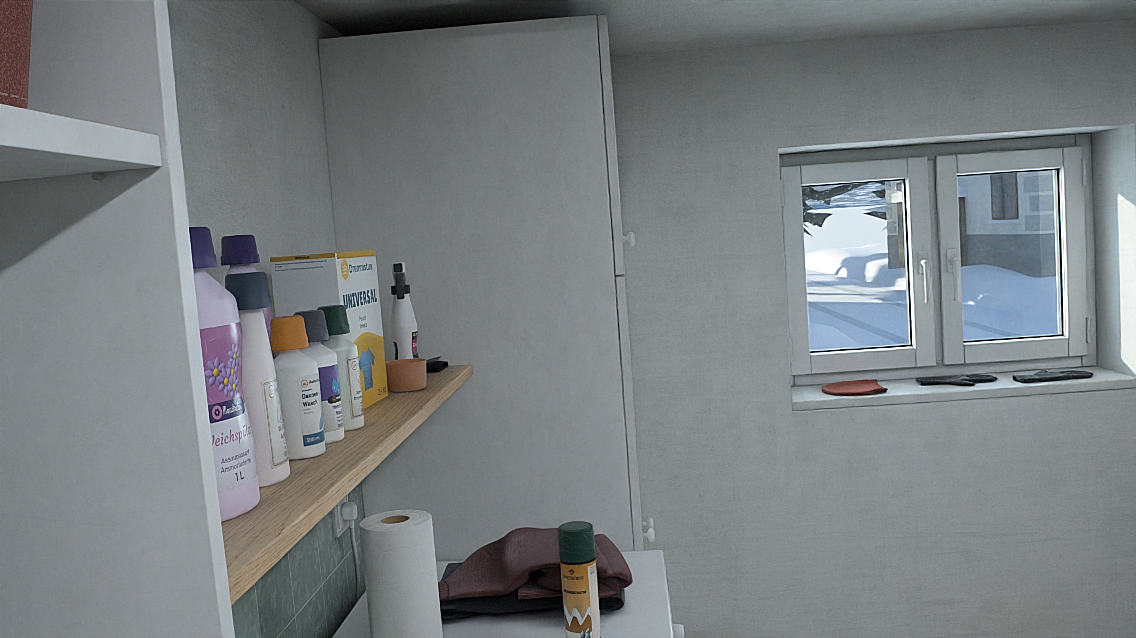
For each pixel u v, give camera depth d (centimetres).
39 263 59.3
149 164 56.6
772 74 271.5
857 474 281.2
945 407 278.0
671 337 280.1
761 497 283.3
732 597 286.7
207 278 94.7
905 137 271.3
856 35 266.1
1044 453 277.8
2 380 60.2
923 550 282.4
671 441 283.1
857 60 269.9
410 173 201.5
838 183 299.8
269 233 165.9
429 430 206.5
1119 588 280.5
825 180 296.4
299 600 165.3
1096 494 278.2
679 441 282.9
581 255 201.3
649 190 276.4
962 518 280.9
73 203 58.8
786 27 248.8
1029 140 294.1
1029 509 279.6
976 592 282.8
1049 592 281.7
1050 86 267.8
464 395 205.4
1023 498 279.4
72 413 60.1
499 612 166.9
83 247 59.1
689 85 273.0
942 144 295.6
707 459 283.0
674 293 278.9
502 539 189.4
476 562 183.5
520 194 200.7
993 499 279.9
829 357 301.5
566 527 150.3
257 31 165.8
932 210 297.7
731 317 278.7
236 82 155.1
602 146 198.9
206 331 92.6
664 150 275.1
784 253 300.0
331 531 185.3
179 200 59.4
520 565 169.2
